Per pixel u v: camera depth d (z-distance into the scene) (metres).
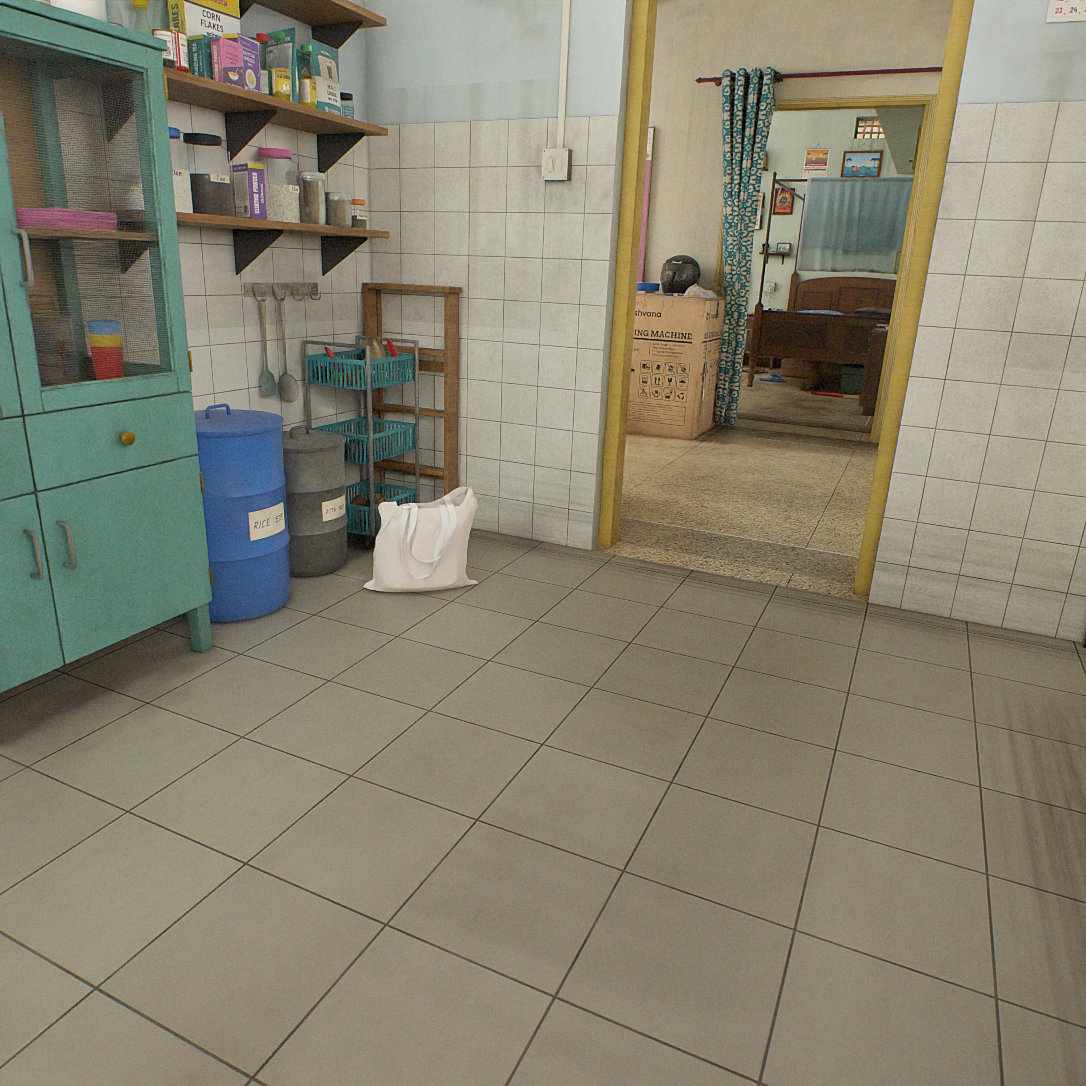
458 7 2.735
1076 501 2.351
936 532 2.541
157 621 1.988
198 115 2.325
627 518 3.510
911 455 2.511
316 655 2.184
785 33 4.952
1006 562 2.477
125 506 1.848
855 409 6.775
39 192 1.937
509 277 2.921
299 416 2.938
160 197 1.789
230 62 2.140
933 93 4.714
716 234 5.456
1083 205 2.151
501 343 3.007
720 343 5.480
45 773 1.639
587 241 2.762
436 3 2.763
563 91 2.652
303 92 2.465
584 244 2.769
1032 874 1.467
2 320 1.526
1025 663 2.300
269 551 2.360
